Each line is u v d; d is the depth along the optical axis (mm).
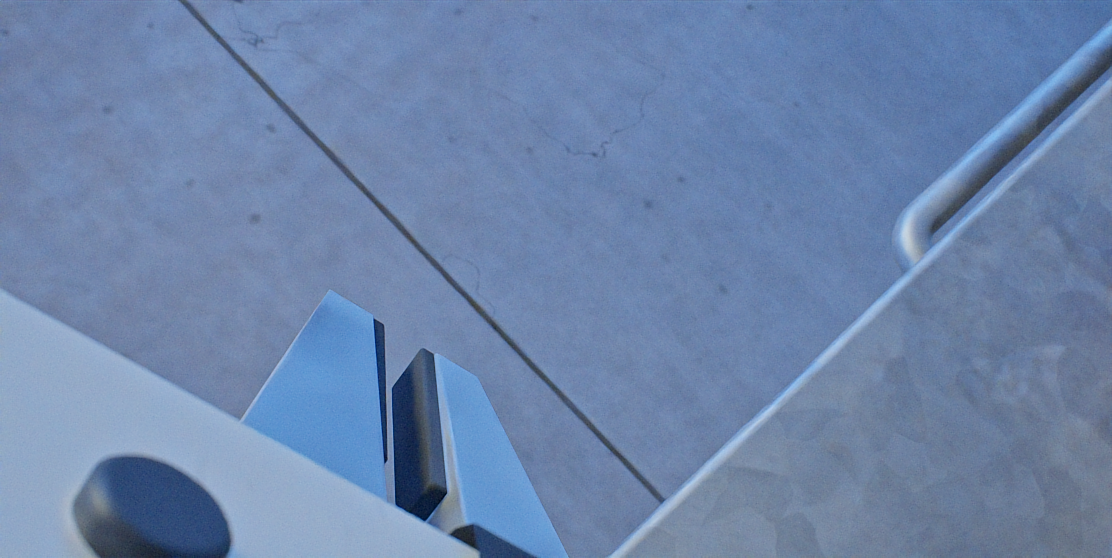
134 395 61
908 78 1520
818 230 1408
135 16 1362
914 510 309
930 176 1466
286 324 1251
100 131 1299
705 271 1361
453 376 167
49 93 1306
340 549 62
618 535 1225
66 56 1327
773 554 298
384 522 66
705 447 1278
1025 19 1593
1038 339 336
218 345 1230
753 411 1304
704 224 1385
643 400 1287
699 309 1341
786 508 303
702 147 1425
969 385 326
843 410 317
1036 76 1558
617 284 1335
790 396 316
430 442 148
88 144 1291
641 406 1284
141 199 1277
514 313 1300
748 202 1406
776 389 1319
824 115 1474
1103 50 484
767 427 311
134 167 1290
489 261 1319
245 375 1222
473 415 160
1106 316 343
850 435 314
